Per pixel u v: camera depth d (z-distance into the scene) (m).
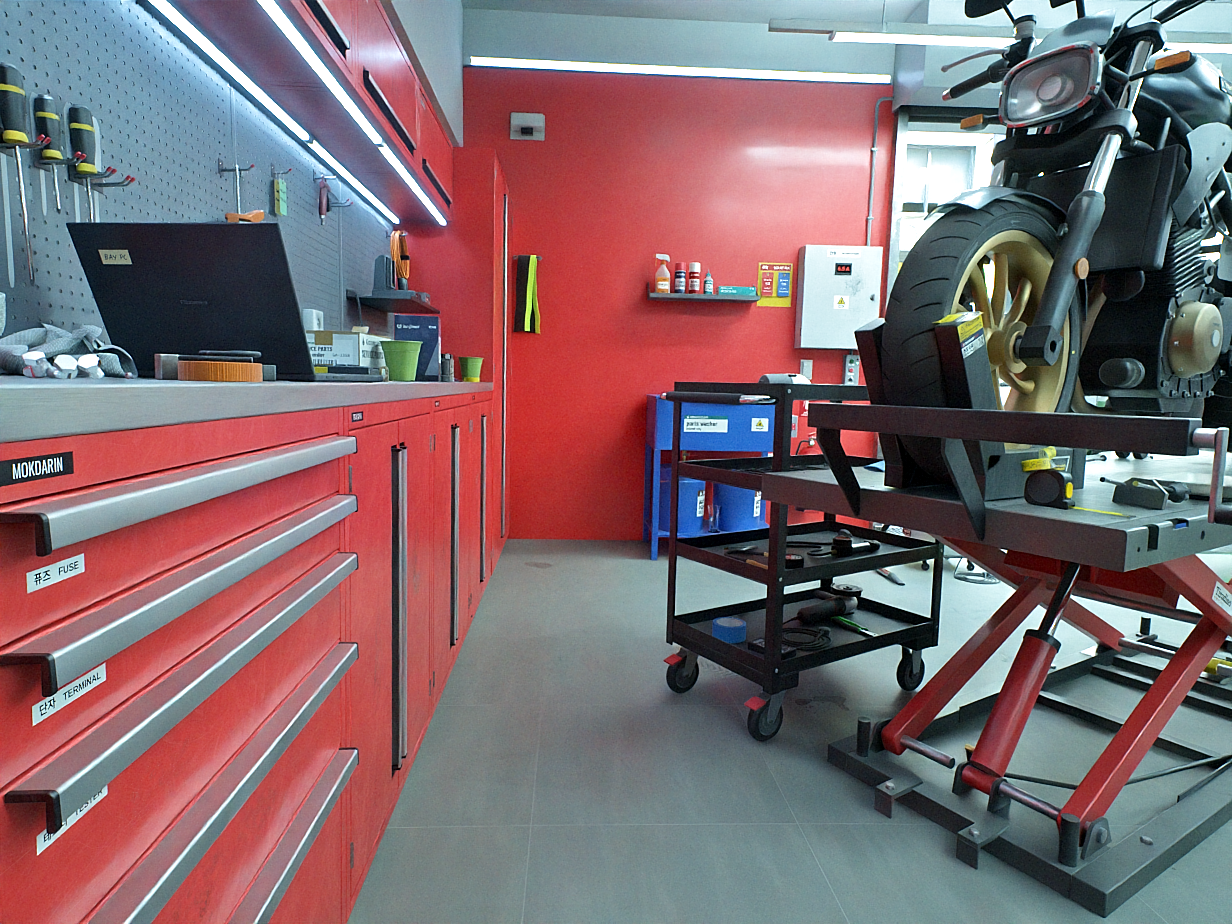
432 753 1.925
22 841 0.511
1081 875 1.441
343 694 1.220
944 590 3.610
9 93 1.055
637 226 4.392
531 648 2.688
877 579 3.782
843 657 2.126
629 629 2.919
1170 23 4.057
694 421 4.001
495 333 3.487
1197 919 1.409
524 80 4.280
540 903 1.388
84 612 0.568
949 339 1.307
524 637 2.801
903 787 1.717
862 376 4.551
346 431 1.206
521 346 4.425
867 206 4.451
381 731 1.479
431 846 1.547
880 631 2.366
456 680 2.390
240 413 0.811
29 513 0.477
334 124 2.115
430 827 1.612
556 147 4.325
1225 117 1.680
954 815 1.637
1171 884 1.503
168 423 0.669
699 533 4.120
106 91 1.305
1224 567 4.266
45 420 0.515
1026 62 1.590
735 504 4.156
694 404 3.993
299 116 2.060
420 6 3.085
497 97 4.281
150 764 0.661
